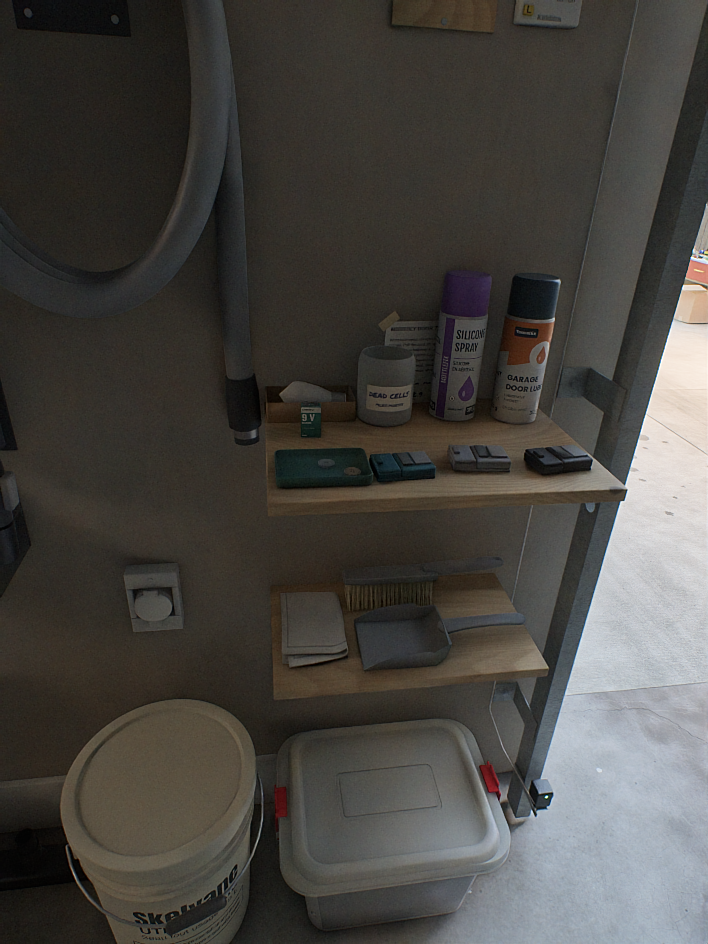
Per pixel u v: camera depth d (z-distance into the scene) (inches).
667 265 30.36
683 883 47.77
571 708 62.80
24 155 27.96
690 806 53.61
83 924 43.55
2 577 33.24
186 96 27.80
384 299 33.57
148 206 29.69
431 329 33.69
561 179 31.95
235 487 37.75
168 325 32.52
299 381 32.99
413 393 35.76
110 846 34.50
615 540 91.67
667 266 30.38
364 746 47.00
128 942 39.15
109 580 39.63
